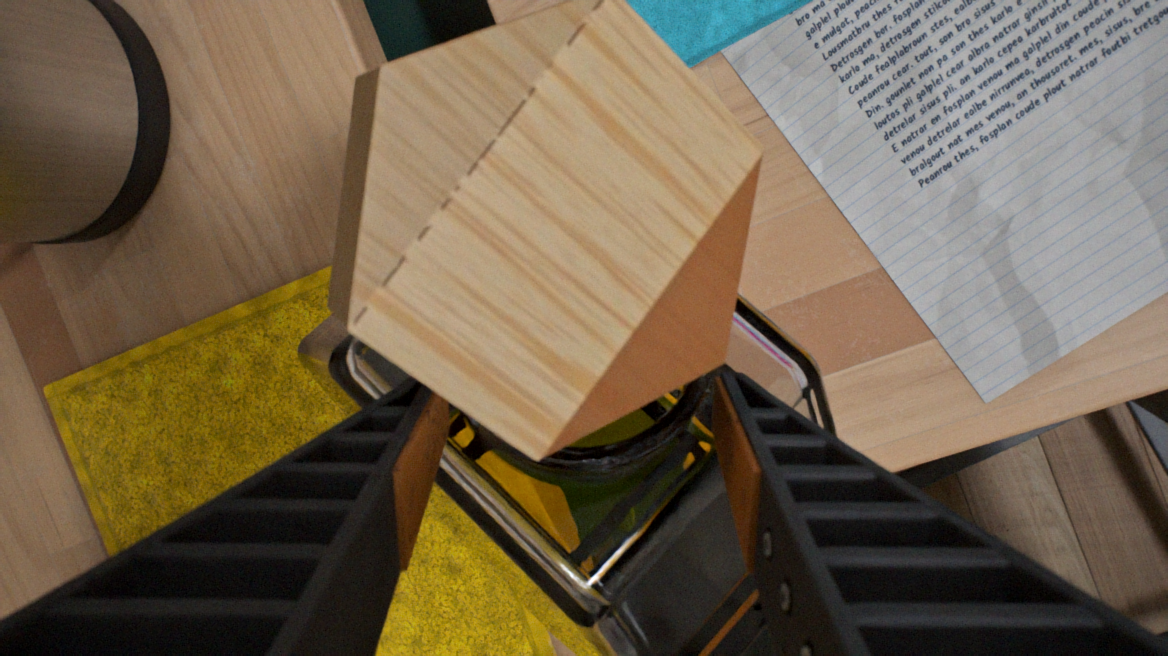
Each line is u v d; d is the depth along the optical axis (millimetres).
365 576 102
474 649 526
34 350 586
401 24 639
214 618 84
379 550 109
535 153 117
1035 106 419
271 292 531
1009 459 1312
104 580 90
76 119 470
